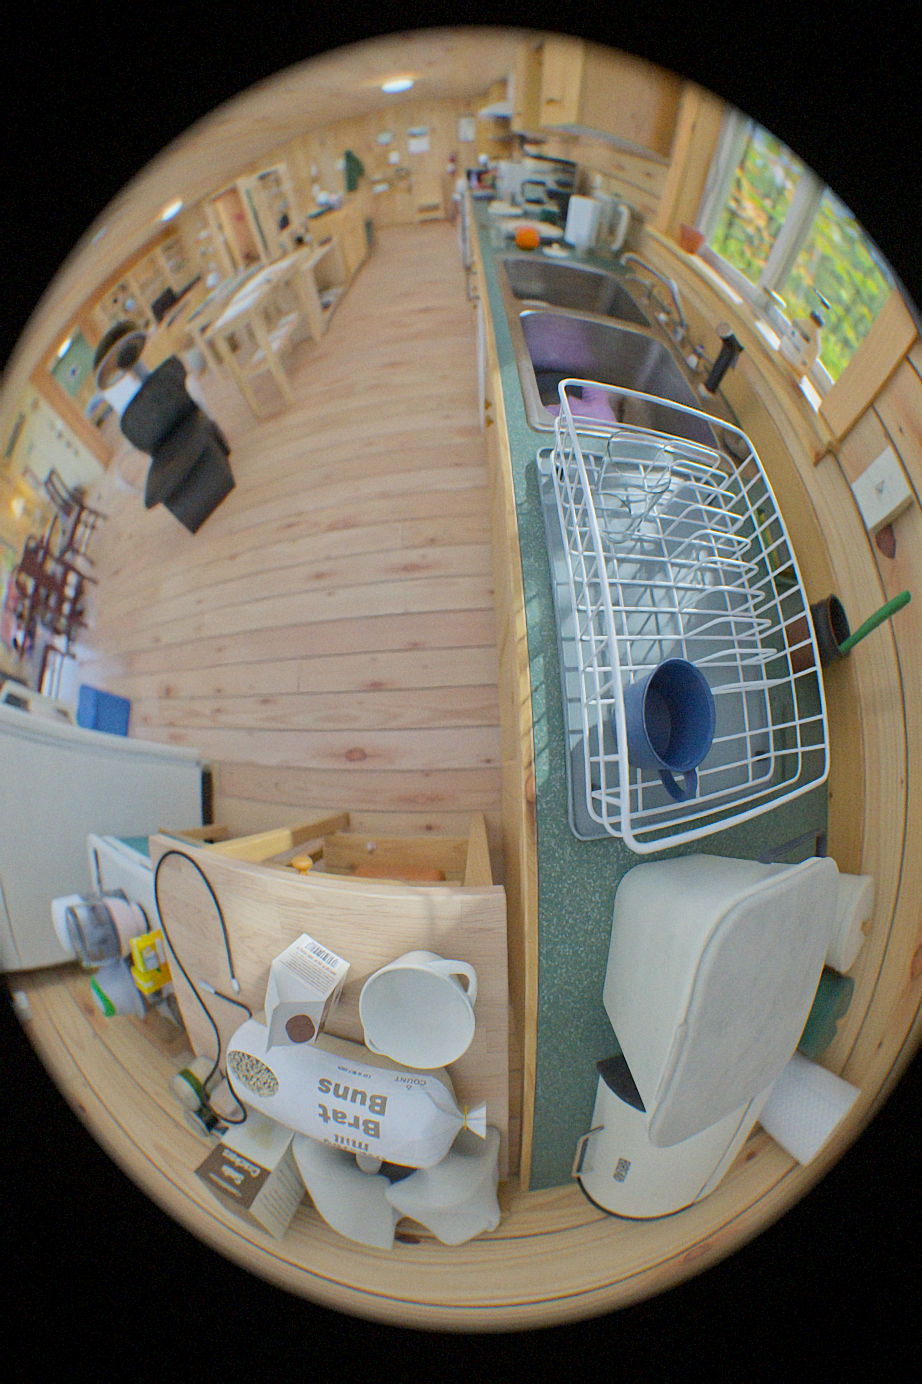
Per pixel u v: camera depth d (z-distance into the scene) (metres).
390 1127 0.172
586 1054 0.276
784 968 0.119
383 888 0.353
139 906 0.361
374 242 2.384
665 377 0.562
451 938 0.323
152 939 0.324
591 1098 0.256
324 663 1.313
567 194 0.634
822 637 0.285
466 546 1.408
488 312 0.520
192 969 0.289
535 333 0.574
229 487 1.491
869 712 0.247
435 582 1.376
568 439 0.436
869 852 0.204
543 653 0.373
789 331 0.218
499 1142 0.232
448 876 1.015
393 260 2.206
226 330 0.973
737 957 0.127
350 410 1.607
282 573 1.399
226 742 1.246
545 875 0.327
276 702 1.282
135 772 0.721
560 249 0.654
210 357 1.522
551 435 0.437
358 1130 0.165
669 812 0.333
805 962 0.116
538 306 0.528
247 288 0.998
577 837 0.322
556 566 0.389
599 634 0.373
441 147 1.424
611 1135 0.190
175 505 1.230
